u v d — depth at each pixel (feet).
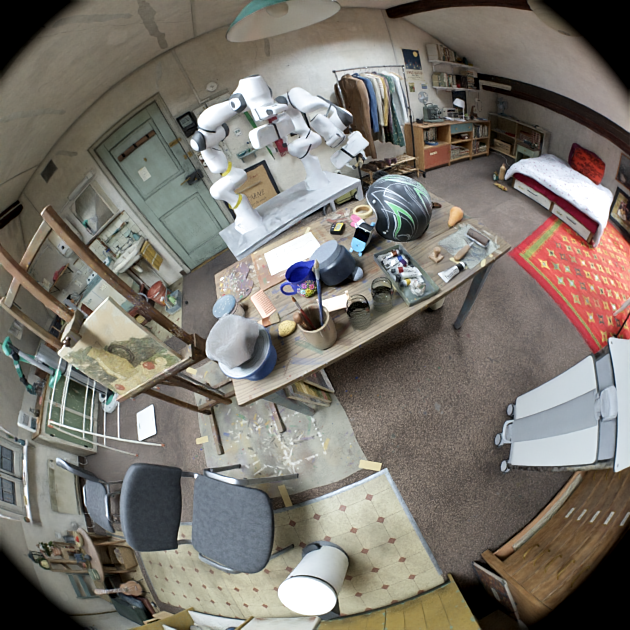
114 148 4.165
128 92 3.010
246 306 3.051
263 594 1.928
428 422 3.477
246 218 4.219
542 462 1.199
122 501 1.560
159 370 2.506
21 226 3.231
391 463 3.278
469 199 6.461
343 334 2.369
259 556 1.772
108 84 2.232
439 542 2.002
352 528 2.714
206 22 1.937
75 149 3.242
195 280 8.397
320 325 2.482
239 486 2.418
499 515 1.811
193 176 6.221
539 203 5.210
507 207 5.690
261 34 0.945
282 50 3.849
